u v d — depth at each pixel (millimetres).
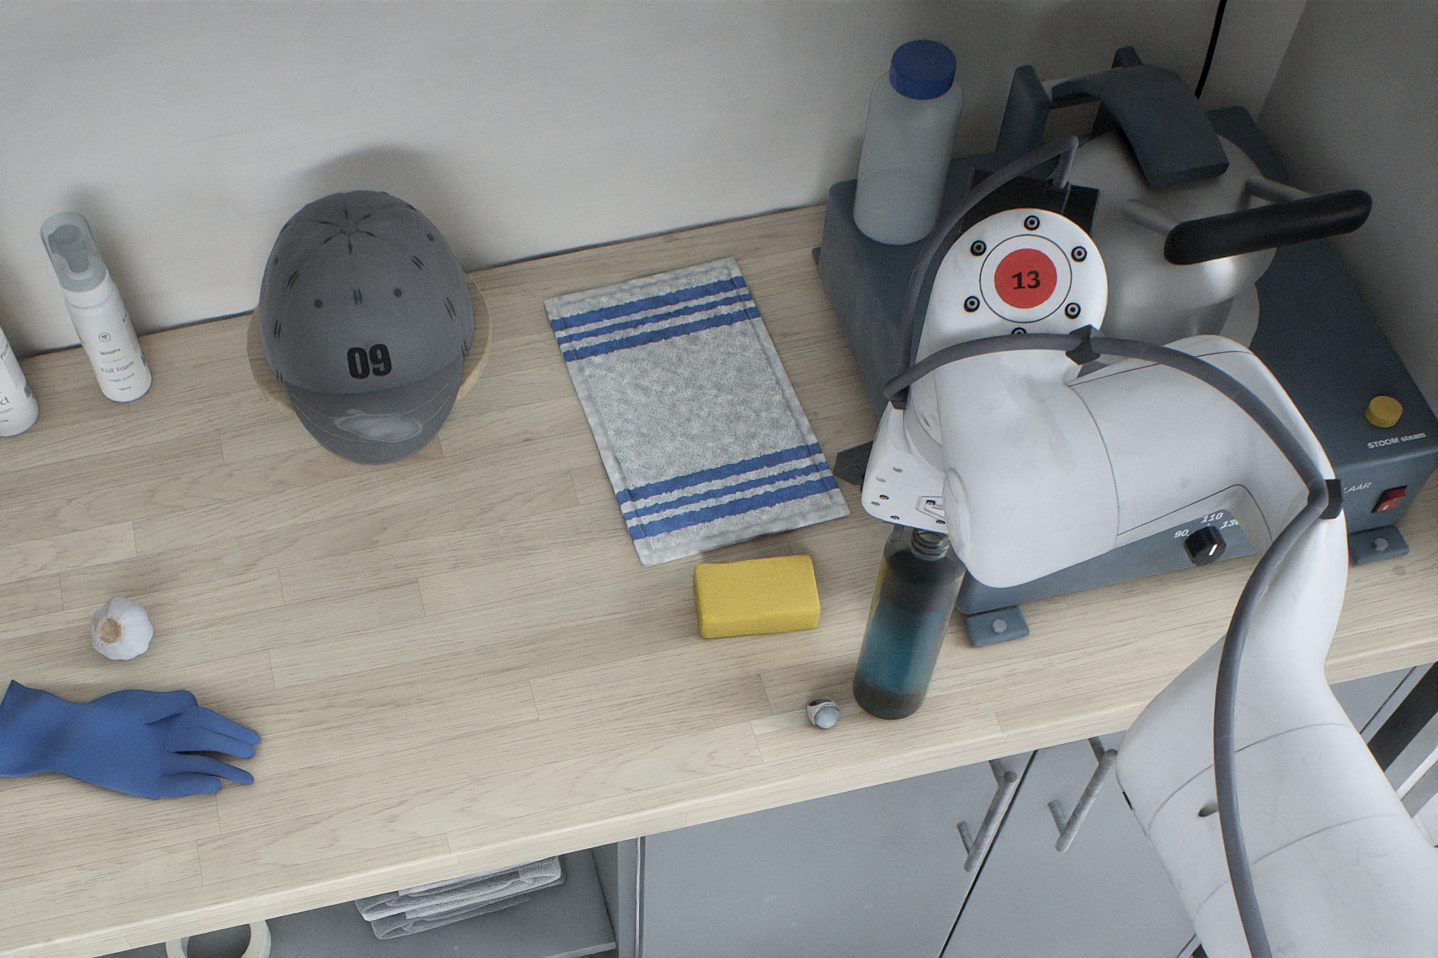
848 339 1360
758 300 1407
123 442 1358
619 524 1303
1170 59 1415
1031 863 1555
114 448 1355
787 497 1304
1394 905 510
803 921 1554
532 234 1425
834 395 1356
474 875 1503
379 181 1338
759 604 1229
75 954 1177
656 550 1285
